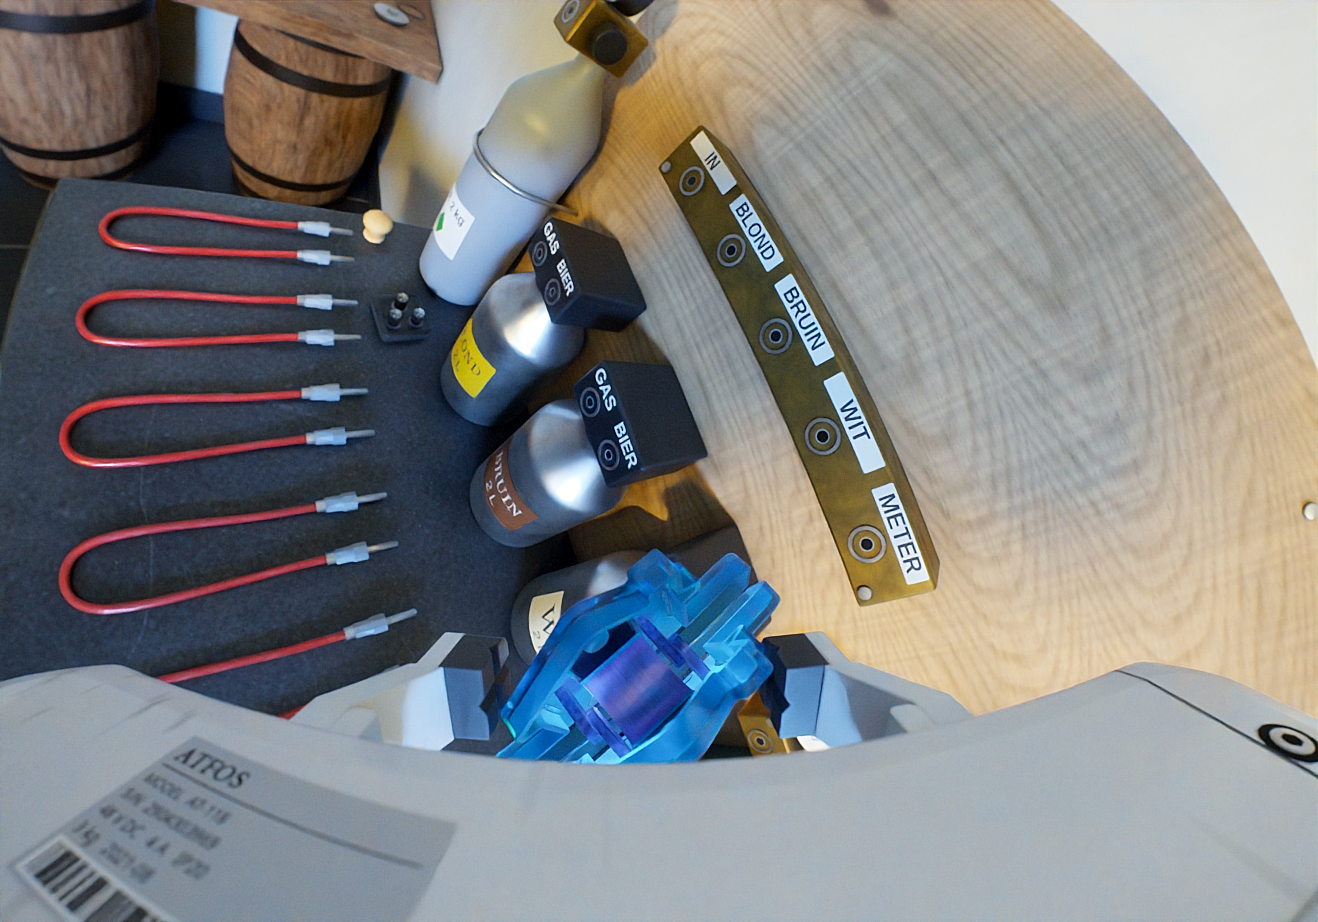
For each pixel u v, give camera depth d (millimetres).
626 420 290
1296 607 91
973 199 196
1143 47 137
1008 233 186
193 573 227
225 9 468
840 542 234
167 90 765
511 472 350
